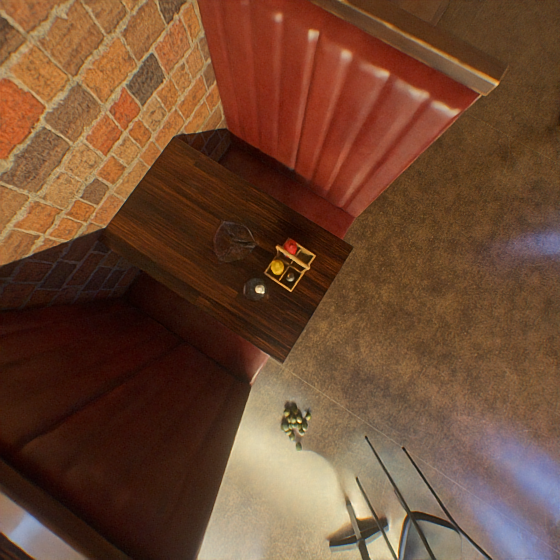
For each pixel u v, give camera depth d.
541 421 1.356
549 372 1.389
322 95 0.584
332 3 0.432
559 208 1.511
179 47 0.608
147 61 0.557
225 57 0.657
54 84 0.433
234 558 1.276
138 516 0.368
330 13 0.461
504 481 1.319
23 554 0.347
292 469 1.329
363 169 0.727
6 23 0.348
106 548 0.331
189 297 0.692
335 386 1.383
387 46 0.452
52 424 0.421
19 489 0.334
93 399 0.509
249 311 0.687
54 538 0.316
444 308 1.436
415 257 1.475
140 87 0.576
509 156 1.555
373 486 1.317
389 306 1.438
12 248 0.525
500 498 1.308
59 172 0.523
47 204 0.538
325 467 1.330
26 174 0.472
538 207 1.512
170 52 0.594
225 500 1.311
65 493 0.361
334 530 1.291
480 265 1.467
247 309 0.688
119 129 0.589
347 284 1.455
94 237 0.706
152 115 0.649
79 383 0.511
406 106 0.495
